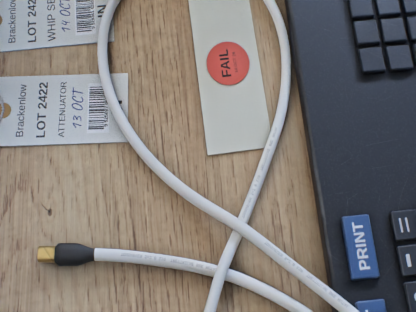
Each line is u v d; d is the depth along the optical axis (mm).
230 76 400
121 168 377
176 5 420
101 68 392
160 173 370
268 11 420
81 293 350
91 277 353
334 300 333
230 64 403
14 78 396
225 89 397
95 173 376
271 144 377
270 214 370
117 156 380
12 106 389
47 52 404
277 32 410
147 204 370
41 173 375
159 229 365
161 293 351
